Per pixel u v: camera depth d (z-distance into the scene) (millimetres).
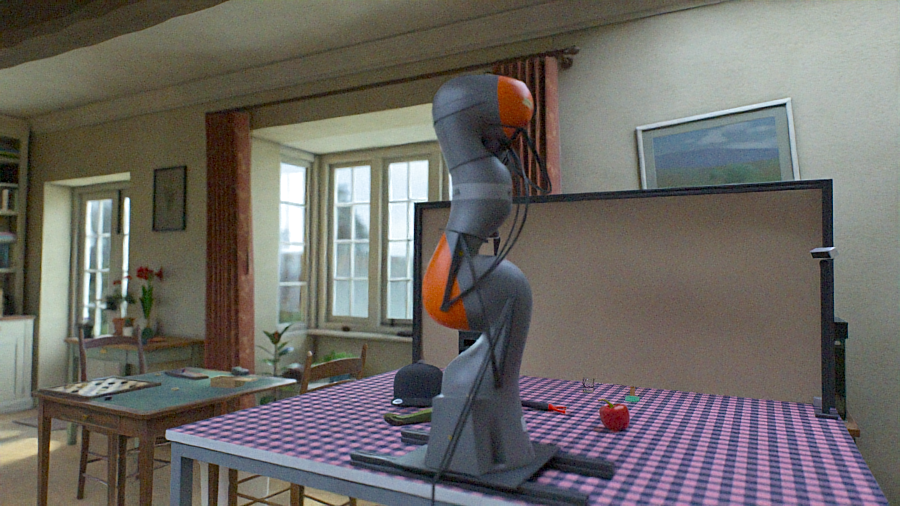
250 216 4008
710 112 2706
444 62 3398
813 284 1999
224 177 4021
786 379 2026
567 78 3040
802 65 2535
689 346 2180
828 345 1801
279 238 4604
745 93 2638
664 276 2229
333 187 4940
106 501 3220
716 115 2673
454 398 1168
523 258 2505
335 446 1453
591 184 2961
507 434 1202
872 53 2417
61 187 5543
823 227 1957
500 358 1200
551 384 2289
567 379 2391
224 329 4020
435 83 3422
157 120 4648
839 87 2468
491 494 1140
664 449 1454
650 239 2254
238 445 1458
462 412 1089
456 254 1231
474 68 3182
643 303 2261
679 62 2778
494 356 1133
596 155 2954
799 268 2021
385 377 2408
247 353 3968
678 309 2204
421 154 4531
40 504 2665
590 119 2974
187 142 4465
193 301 4375
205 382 2947
